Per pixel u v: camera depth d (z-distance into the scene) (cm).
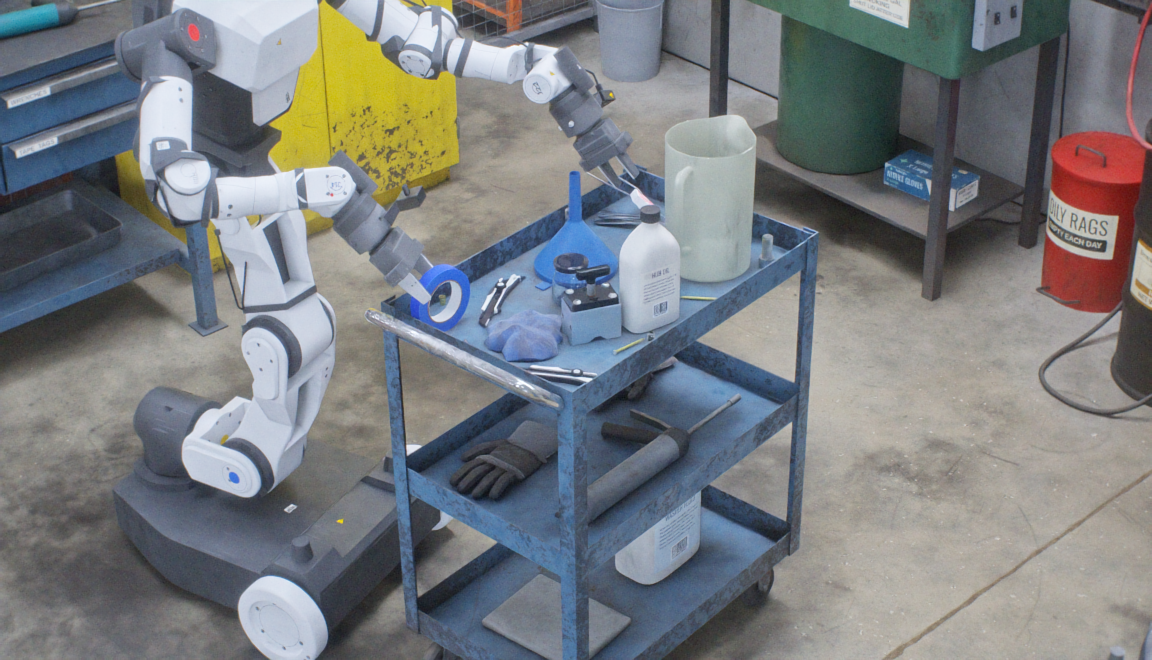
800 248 355.1
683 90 628.8
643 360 325.9
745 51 624.9
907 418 460.8
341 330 500.4
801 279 365.2
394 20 364.8
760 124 605.4
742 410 379.2
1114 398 466.6
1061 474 439.5
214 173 318.0
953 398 468.0
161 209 322.7
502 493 356.4
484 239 542.1
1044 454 446.6
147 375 482.8
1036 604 399.1
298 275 377.5
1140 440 450.7
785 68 530.9
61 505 434.8
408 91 543.4
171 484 409.1
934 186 492.2
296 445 398.2
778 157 545.3
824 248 534.6
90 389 477.4
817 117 527.8
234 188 319.3
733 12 622.6
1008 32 472.6
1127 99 445.3
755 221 366.6
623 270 334.6
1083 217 489.3
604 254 355.7
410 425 461.7
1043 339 491.1
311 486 411.4
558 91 362.2
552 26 653.8
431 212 556.8
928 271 505.0
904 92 575.7
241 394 474.5
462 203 561.4
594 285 333.6
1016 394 469.0
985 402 466.2
